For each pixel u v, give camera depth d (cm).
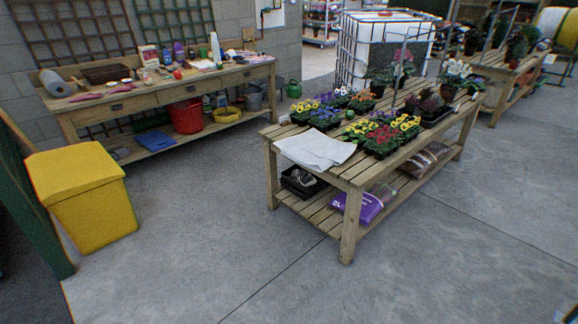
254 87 375.3
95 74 258.1
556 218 240.8
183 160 313.0
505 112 416.5
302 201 229.0
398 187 243.7
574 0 620.6
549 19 493.1
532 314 174.4
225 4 376.9
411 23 354.7
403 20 342.2
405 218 240.5
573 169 299.1
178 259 206.7
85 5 283.4
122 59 294.3
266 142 212.9
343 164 176.3
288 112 417.2
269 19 429.5
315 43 797.9
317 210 220.5
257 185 277.0
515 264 203.5
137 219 239.6
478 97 259.9
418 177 247.4
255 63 325.1
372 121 212.5
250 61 331.2
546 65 614.3
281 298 182.3
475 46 386.4
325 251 212.5
